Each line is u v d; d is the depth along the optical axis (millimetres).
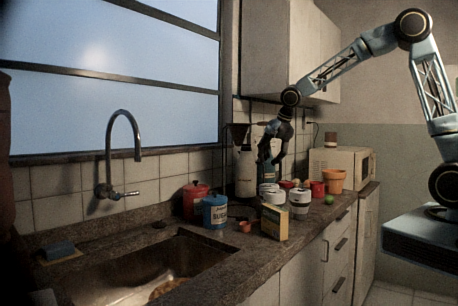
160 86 1118
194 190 1041
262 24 1349
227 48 1429
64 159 734
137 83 1027
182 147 1162
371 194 1718
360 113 2117
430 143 1842
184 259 946
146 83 1061
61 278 617
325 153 1714
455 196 692
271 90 1325
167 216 1063
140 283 823
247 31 1403
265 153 1090
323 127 2291
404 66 1929
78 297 652
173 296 557
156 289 809
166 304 527
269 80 1331
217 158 1323
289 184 1616
